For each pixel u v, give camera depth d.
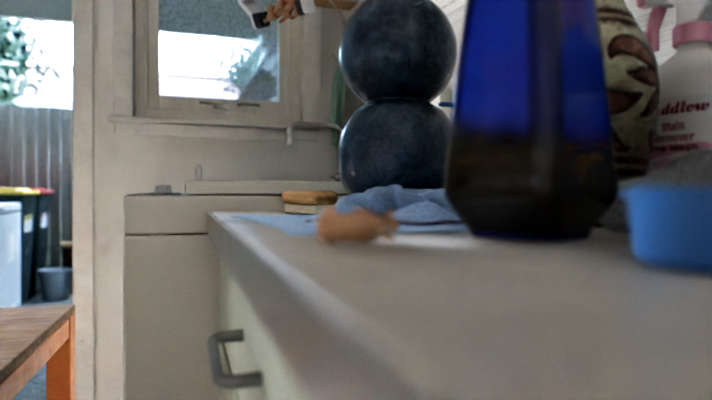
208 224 0.799
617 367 0.106
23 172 4.961
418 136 0.715
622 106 0.481
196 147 2.042
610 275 0.221
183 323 0.882
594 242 0.364
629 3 0.794
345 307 0.159
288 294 0.202
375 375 0.112
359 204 0.603
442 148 0.729
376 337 0.128
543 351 0.116
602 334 0.130
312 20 2.166
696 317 0.148
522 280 0.208
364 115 0.746
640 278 0.214
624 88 0.480
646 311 0.155
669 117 0.540
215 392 0.899
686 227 0.225
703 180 0.384
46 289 4.421
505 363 0.108
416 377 0.103
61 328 0.915
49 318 0.893
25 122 4.960
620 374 0.102
